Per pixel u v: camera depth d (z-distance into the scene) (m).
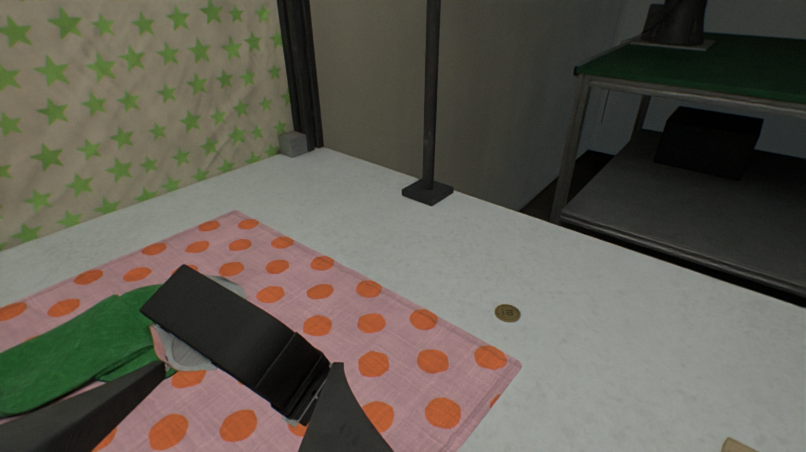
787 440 0.337
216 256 0.545
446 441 0.335
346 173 0.764
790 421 0.351
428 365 0.398
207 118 0.709
